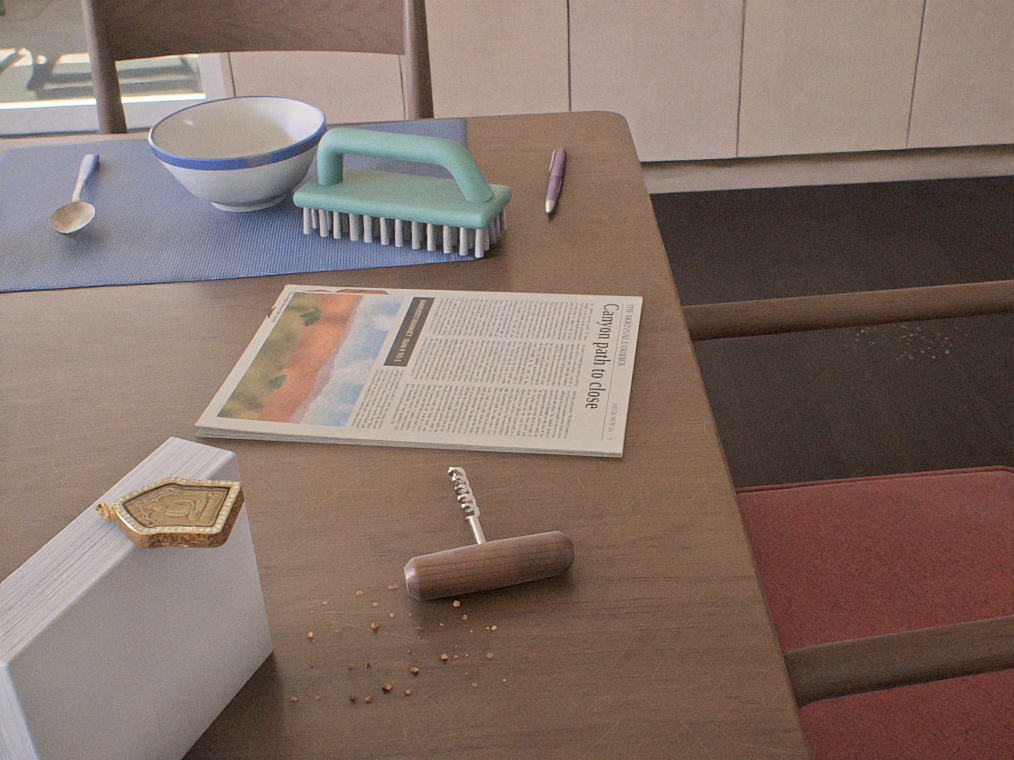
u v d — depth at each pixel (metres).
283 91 2.690
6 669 0.480
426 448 0.802
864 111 2.761
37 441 0.825
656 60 2.684
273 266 1.019
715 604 0.672
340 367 0.880
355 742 0.602
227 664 0.617
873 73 2.716
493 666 0.640
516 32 2.641
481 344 0.898
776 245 2.678
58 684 0.507
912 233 2.700
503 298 0.954
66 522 0.753
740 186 2.920
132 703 0.554
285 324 0.933
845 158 2.892
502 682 0.631
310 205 1.044
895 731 0.973
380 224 1.064
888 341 2.336
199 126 1.153
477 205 1.009
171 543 0.532
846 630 1.067
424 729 0.607
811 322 1.123
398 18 1.465
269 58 2.652
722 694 0.619
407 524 0.739
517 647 0.651
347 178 1.064
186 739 0.598
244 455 0.803
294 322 0.935
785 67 2.702
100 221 1.104
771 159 2.887
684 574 0.693
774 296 2.494
